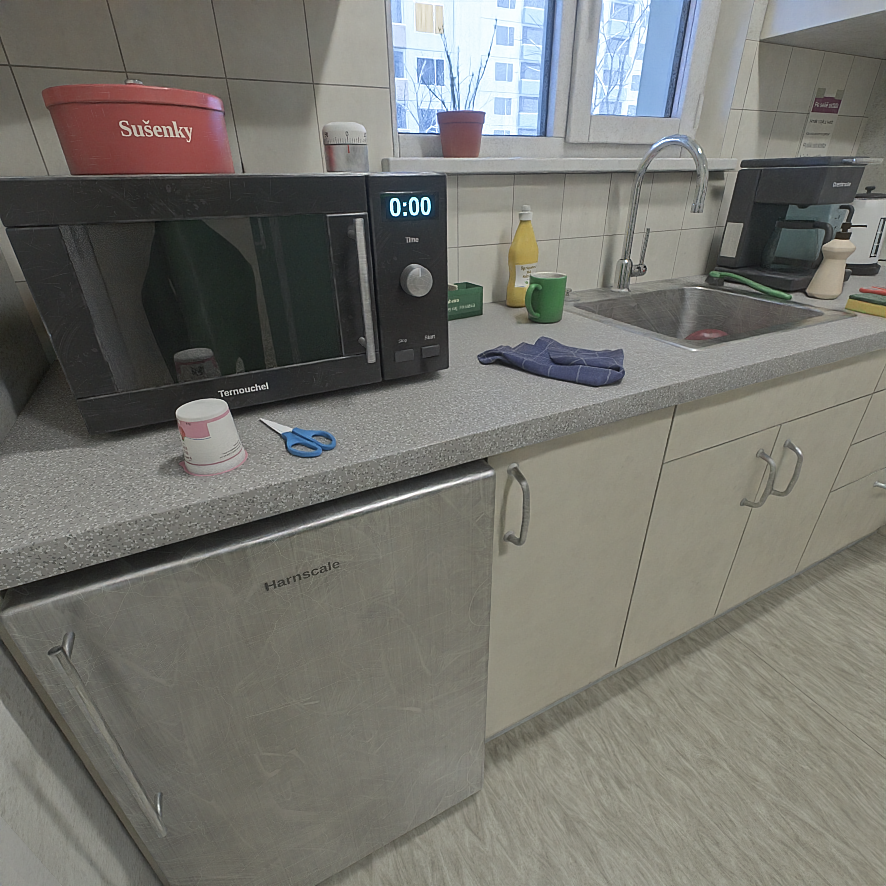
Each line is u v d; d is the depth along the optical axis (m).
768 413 0.995
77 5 0.729
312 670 0.665
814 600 1.552
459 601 0.743
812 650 1.390
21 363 0.767
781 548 1.326
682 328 1.431
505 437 0.643
